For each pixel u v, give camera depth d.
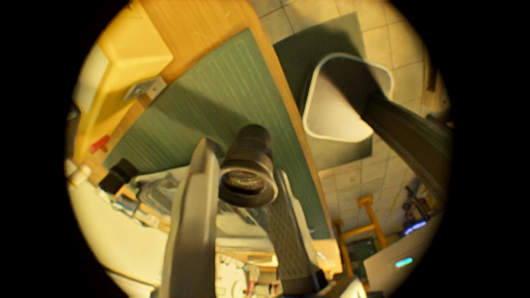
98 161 0.191
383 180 1.317
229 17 0.070
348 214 1.821
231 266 0.482
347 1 0.509
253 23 0.071
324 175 1.341
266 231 0.174
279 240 0.074
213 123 0.116
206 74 0.091
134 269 0.290
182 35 0.077
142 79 0.077
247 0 0.063
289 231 0.072
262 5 0.588
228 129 0.119
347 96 0.625
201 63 0.086
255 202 0.086
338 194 1.524
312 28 0.634
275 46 0.720
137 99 0.109
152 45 0.064
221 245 0.223
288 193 0.089
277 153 0.129
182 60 0.088
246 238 0.181
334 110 0.680
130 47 0.050
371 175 1.284
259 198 0.085
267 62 0.086
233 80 0.093
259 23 0.072
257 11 0.610
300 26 0.638
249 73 0.089
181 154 0.144
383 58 0.655
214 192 0.053
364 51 0.657
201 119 0.114
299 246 0.063
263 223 0.171
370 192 1.464
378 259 0.202
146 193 0.153
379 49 0.629
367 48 0.644
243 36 0.074
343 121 0.711
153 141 0.137
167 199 0.168
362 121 0.672
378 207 1.674
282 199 0.085
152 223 0.301
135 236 0.342
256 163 0.072
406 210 1.499
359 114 0.673
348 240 2.590
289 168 0.141
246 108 0.105
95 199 0.273
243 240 0.185
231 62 0.085
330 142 1.090
